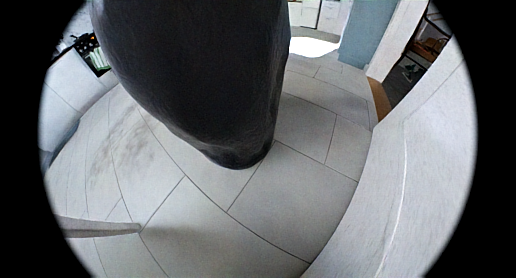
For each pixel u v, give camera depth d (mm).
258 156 333
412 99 198
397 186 136
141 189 306
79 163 340
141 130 482
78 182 265
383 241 90
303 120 470
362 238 134
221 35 82
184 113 103
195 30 67
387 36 459
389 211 122
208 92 106
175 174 348
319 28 2788
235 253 217
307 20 2703
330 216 258
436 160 77
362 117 474
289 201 296
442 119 82
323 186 312
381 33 517
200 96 103
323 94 579
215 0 57
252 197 308
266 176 344
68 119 568
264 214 279
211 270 185
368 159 320
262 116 179
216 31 78
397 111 267
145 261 165
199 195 310
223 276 177
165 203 287
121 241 181
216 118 129
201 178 343
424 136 120
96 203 234
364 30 594
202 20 65
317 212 270
